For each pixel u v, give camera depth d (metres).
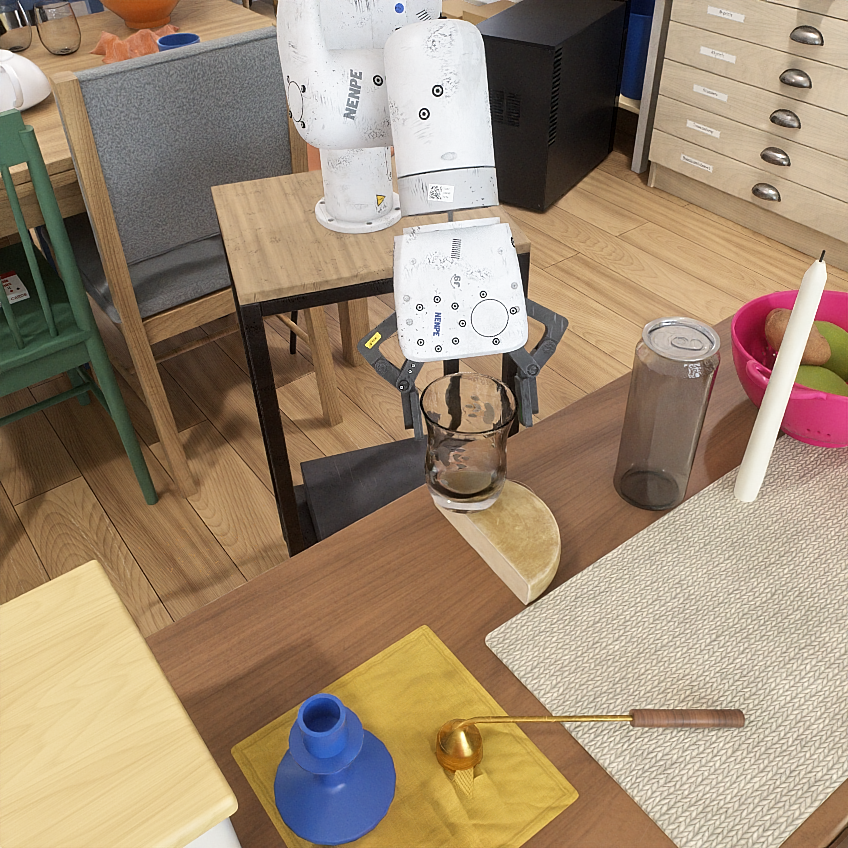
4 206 1.501
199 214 1.561
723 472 0.790
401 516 0.762
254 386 1.489
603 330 2.309
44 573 1.729
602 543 0.730
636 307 2.388
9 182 1.328
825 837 0.540
